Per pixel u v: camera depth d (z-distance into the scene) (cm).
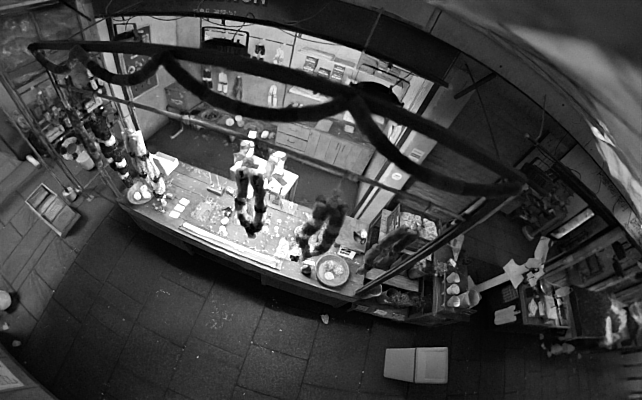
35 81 163.9
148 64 51.0
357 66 244.2
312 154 340.7
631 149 20.5
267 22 83.6
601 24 5.5
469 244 358.0
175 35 253.6
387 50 128.0
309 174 355.6
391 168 214.3
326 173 367.2
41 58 48.0
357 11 111.6
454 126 176.1
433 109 155.2
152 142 308.2
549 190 102.9
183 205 188.5
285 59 273.4
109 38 150.8
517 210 439.2
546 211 387.8
